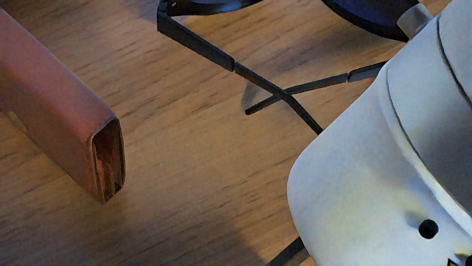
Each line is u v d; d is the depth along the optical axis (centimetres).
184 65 54.7
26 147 52.1
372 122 29.0
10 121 52.7
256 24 56.1
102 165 48.1
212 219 51.2
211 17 56.1
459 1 27.0
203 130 53.2
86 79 54.0
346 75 52.3
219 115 53.6
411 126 26.5
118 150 46.7
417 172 26.4
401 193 28.1
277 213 51.5
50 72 44.1
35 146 52.2
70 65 54.3
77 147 44.4
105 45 54.9
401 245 28.4
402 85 27.2
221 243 50.7
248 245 50.7
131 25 55.5
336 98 54.5
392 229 28.4
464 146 25.5
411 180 27.8
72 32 55.1
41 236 50.2
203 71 54.7
